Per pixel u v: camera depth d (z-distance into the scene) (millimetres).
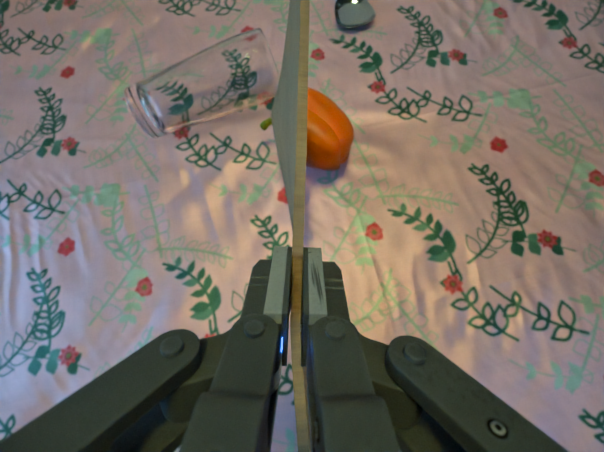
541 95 388
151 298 337
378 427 52
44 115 419
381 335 314
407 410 71
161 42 447
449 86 399
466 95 394
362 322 318
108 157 394
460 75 403
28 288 348
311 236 349
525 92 390
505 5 435
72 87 431
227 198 368
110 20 466
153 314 332
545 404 288
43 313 338
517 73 400
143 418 75
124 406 58
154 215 366
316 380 64
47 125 414
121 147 397
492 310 315
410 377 66
